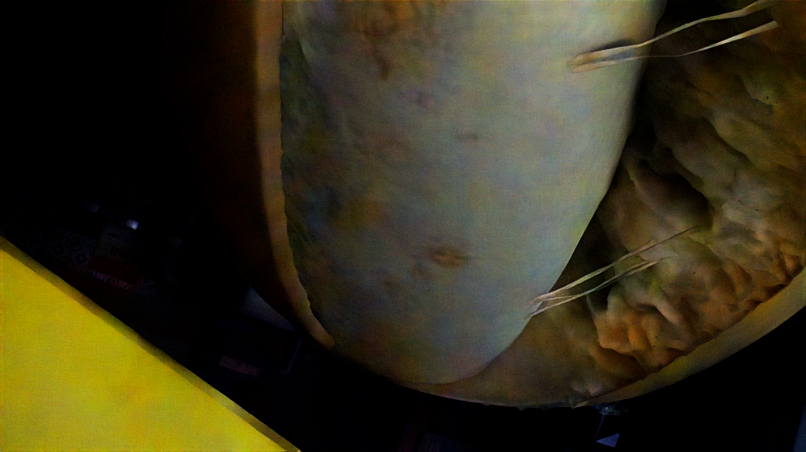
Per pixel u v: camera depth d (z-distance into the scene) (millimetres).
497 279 122
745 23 103
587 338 141
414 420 6816
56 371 81
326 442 6519
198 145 133
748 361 152
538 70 102
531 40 99
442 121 107
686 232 125
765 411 142
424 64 103
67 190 5010
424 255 121
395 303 130
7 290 82
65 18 4886
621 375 140
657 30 114
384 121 110
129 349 84
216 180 136
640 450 157
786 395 141
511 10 97
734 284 126
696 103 114
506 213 114
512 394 152
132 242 5292
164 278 5579
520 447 7152
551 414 6952
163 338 5890
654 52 115
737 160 117
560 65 101
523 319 131
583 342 142
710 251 126
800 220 117
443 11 99
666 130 120
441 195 114
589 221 132
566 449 6838
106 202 5114
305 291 146
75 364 82
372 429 6680
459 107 105
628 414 166
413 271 124
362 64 106
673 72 115
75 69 4925
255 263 144
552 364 146
